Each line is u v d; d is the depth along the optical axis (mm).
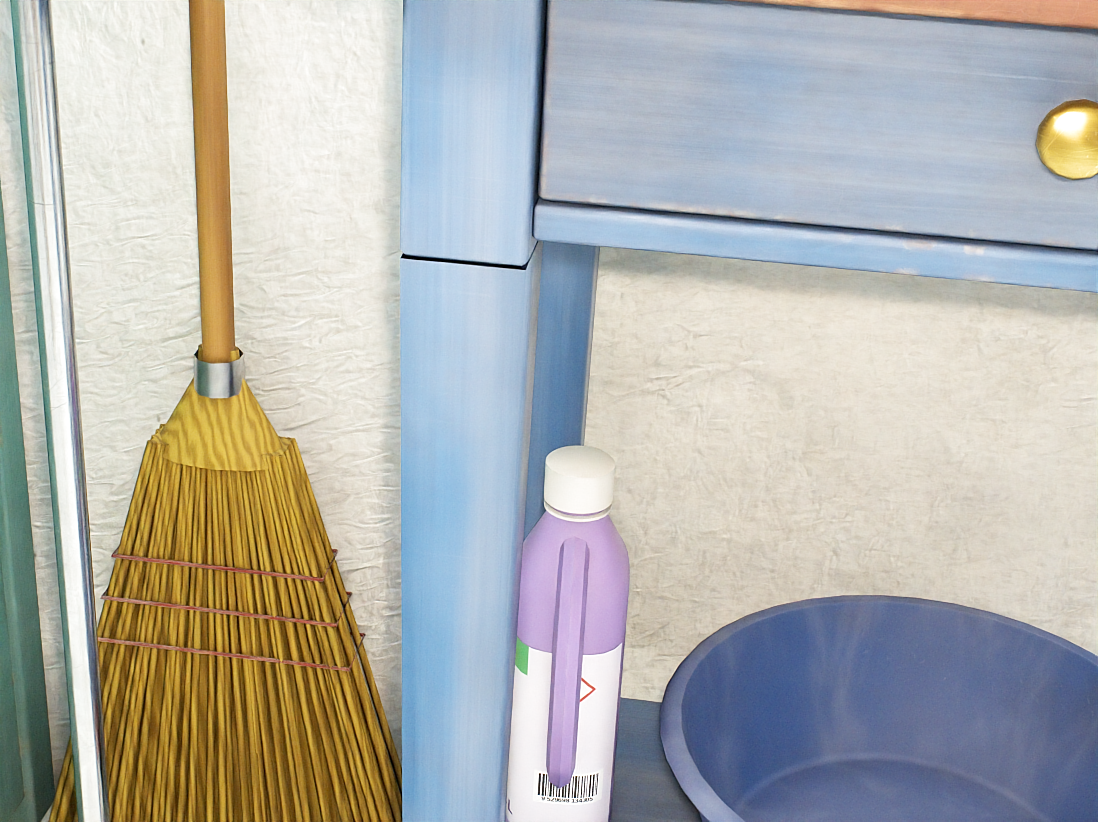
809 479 1208
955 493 1197
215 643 1260
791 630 1150
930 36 678
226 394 1177
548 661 1006
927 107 690
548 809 1050
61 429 911
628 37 695
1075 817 1104
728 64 694
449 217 729
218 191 1122
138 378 1249
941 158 697
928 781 1155
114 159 1182
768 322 1164
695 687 1079
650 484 1227
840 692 1167
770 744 1148
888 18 677
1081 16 626
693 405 1197
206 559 1237
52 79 837
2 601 1284
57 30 1149
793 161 706
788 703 1154
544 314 1076
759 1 641
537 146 726
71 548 941
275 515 1208
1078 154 661
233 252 1198
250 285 1206
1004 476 1187
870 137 698
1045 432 1170
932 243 714
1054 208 700
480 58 698
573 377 1091
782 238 721
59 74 1161
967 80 683
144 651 1269
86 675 977
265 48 1134
